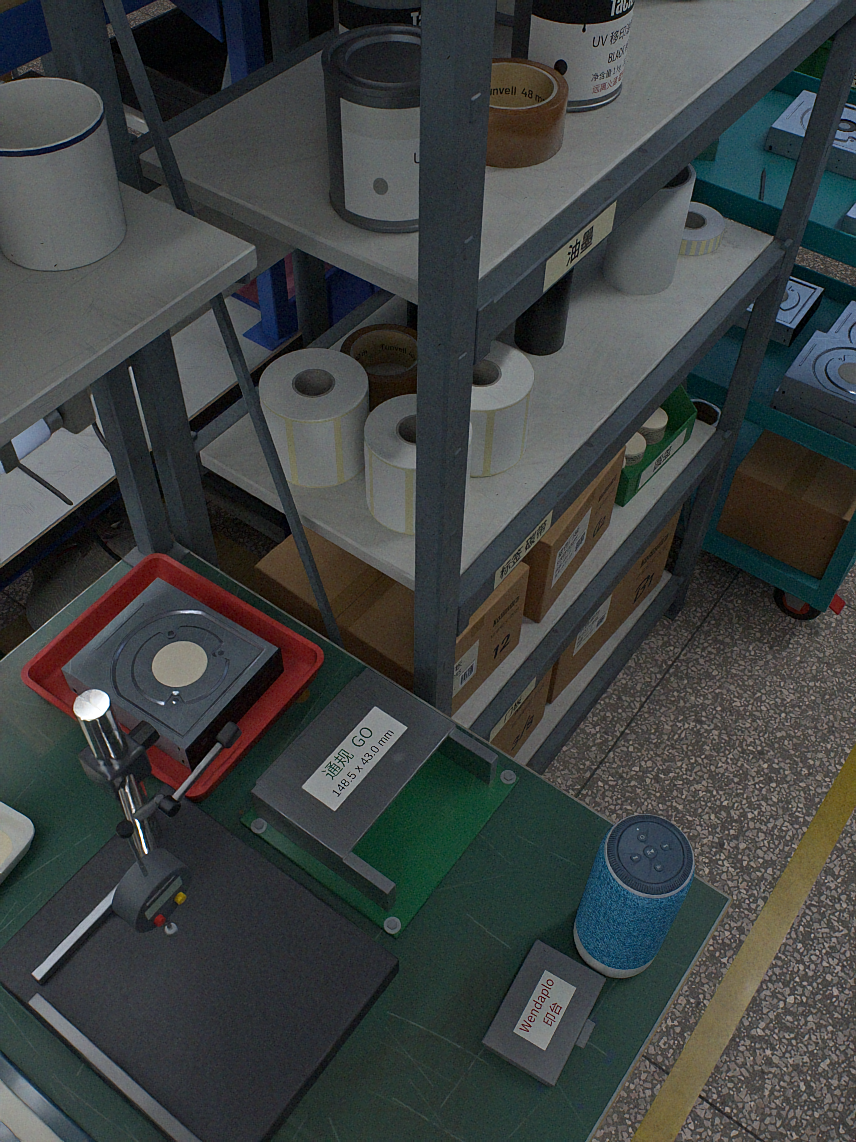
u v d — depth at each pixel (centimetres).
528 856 101.9
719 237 145.4
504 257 84.7
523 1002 91.9
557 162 93.1
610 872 82.4
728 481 220.4
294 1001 89.8
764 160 170.8
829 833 185.6
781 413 177.8
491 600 132.4
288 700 108.4
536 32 94.1
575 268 143.7
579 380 129.5
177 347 149.6
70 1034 86.7
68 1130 85.2
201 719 105.8
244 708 110.1
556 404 126.8
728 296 140.5
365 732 103.6
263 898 95.3
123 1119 87.2
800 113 172.2
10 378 65.8
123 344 68.8
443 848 101.5
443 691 116.0
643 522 163.8
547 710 186.8
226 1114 84.2
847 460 175.5
